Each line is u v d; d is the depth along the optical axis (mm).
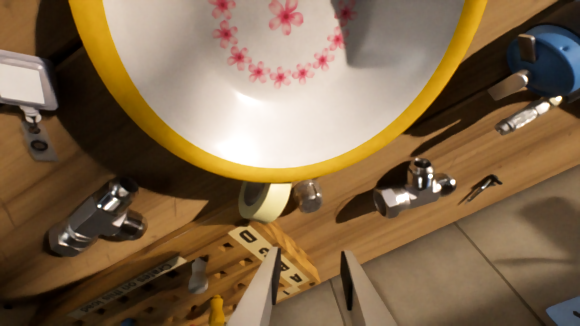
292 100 214
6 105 187
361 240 364
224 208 271
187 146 176
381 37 189
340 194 302
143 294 291
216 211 274
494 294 314
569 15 188
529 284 305
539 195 357
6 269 277
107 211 221
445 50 171
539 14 217
